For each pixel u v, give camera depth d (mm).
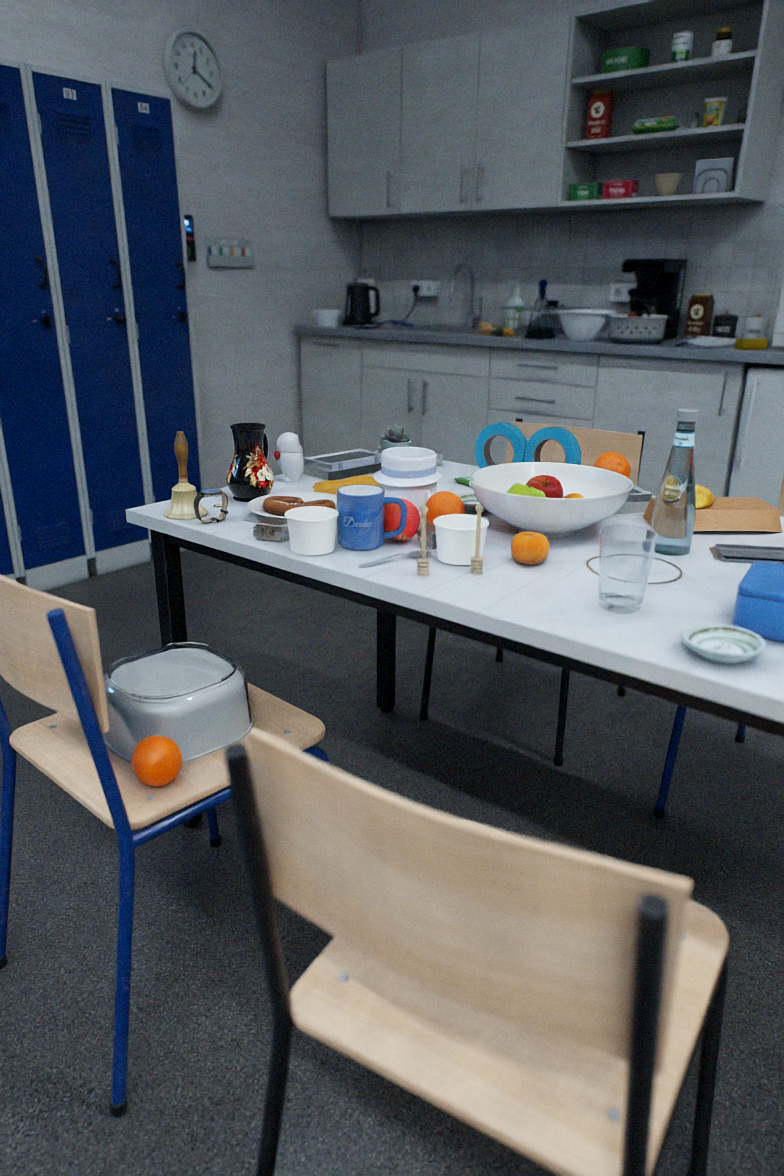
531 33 3679
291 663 2714
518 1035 859
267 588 3359
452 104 3995
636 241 3943
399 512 1440
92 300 3192
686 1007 895
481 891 651
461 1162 1205
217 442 4450
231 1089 1306
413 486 1527
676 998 906
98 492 3395
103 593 3290
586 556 1404
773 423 3230
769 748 2255
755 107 3255
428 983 708
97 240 3155
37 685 1162
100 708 1087
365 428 4545
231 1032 1401
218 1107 1279
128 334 3341
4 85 2797
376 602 1342
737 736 2276
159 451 3575
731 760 2196
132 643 2850
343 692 2528
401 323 4561
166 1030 1405
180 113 3863
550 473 1643
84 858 1809
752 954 1574
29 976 1511
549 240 4207
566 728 2340
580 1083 811
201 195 4041
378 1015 880
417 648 2831
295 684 2575
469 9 4168
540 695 2522
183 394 3604
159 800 1231
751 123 3263
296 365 4763
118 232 3214
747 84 3484
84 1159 1208
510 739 2281
